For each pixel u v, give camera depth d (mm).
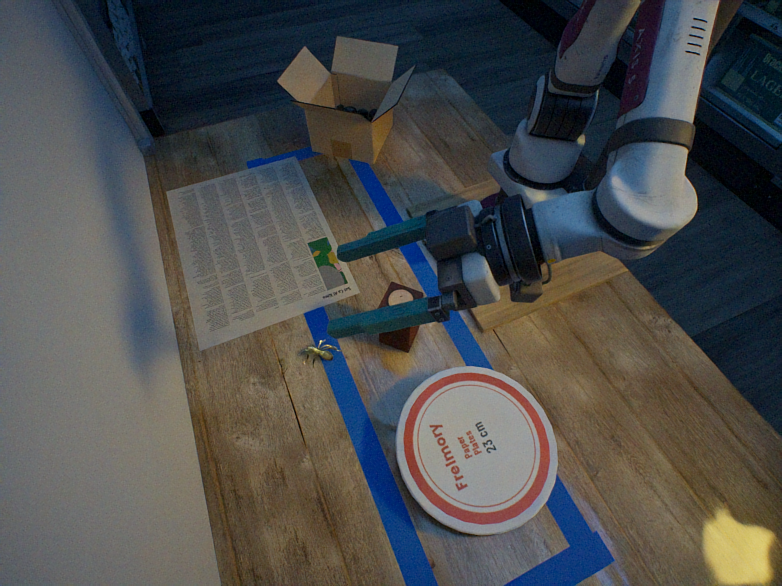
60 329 395
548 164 631
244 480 607
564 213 296
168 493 488
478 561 555
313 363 700
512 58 2535
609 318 758
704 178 1977
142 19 2756
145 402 516
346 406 666
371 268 814
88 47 808
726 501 597
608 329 745
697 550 564
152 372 571
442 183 943
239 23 2738
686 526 580
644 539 571
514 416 615
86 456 364
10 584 249
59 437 338
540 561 556
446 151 1003
